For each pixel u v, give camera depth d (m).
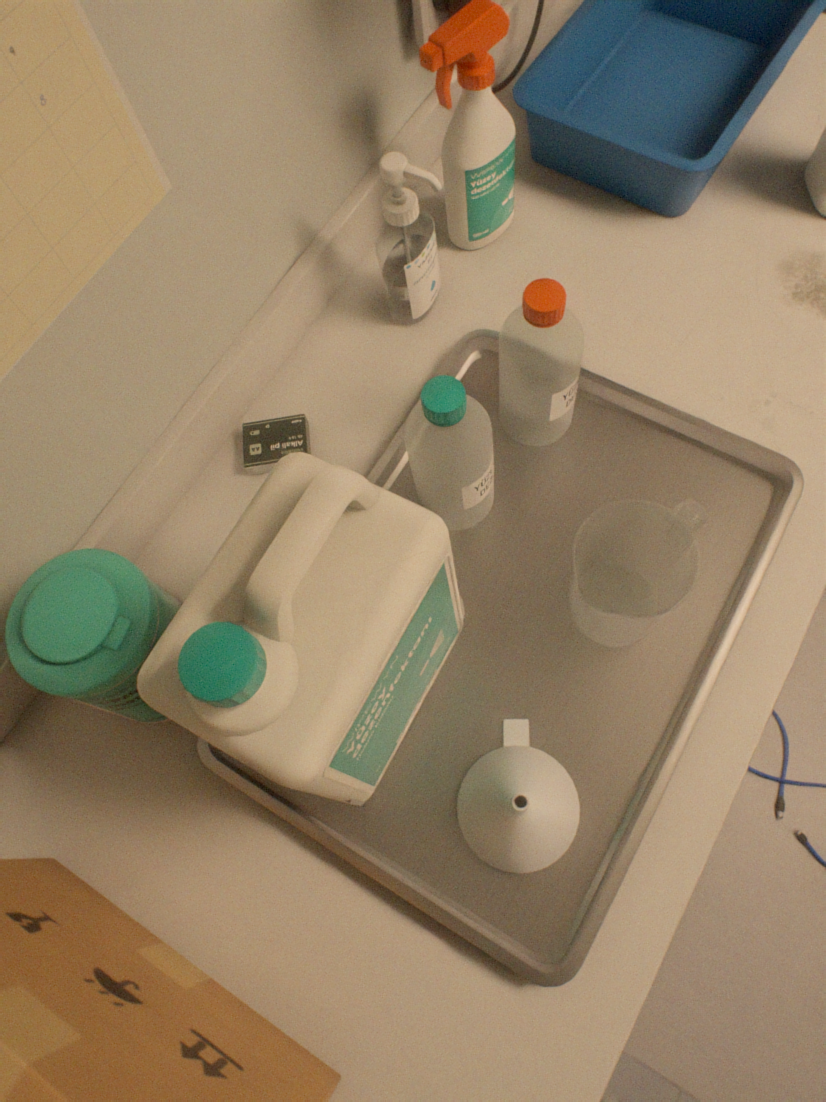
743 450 0.719
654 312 0.810
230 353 0.752
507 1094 0.562
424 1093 0.567
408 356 0.816
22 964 0.456
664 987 1.342
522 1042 0.573
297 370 0.822
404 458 0.765
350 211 0.808
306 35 0.651
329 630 0.458
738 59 0.936
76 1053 0.402
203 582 0.479
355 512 0.485
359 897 0.622
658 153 0.775
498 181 0.789
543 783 0.607
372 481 0.737
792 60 0.931
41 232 0.513
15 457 0.584
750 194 0.858
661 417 0.744
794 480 0.699
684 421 0.732
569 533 0.722
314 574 0.472
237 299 0.736
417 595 0.477
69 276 0.550
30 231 0.506
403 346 0.821
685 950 1.361
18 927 0.497
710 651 0.664
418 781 0.650
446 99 0.684
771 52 0.933
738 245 0.833
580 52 0.892
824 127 0.806
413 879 0.619
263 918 0.622
